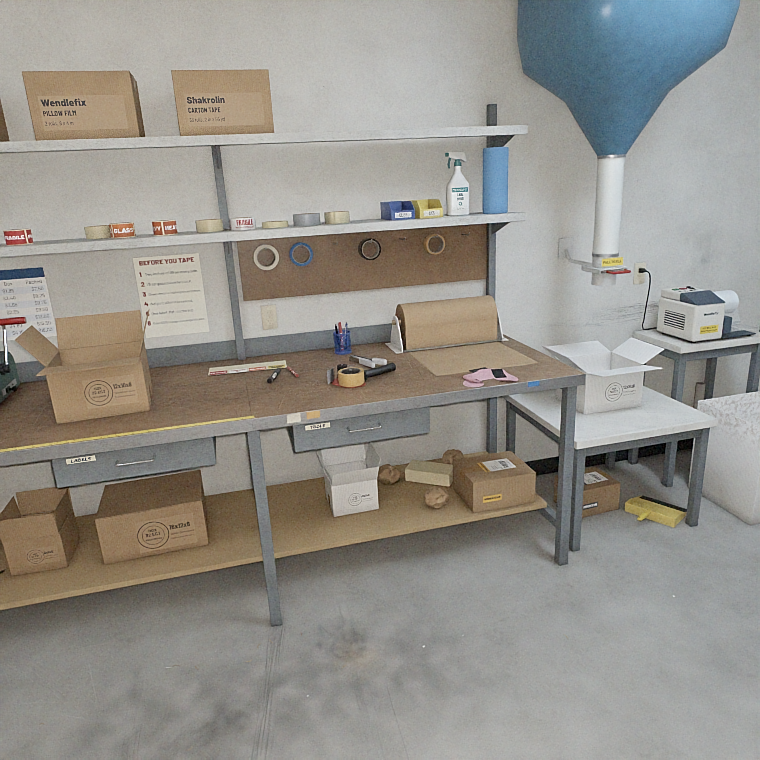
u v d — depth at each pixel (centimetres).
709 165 323.1
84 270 261.6
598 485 306.0
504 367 252.6
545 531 296.1
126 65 244.1
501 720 194.0
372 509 279.5
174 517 251.3
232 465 303.8
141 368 218.3
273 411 216.1
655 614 236.8
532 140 294.9
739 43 307.6
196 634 239.1
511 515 311.7
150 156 255.5
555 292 321.6
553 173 302.4
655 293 337.4
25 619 252.9
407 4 263.7
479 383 233.5
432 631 234.0
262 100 233.1
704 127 316.0
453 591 256.3
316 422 220.1
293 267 281.2
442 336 286.6
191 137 228.0
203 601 258.2
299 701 205.2
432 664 218.0
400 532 262.6
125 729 198.0
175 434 204.8
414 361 267.9
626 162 310.6
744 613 234.9
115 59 242.6
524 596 250.9
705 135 317.5
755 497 287.3
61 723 201.5
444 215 280.3
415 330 282.4
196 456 212.4
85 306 265.8
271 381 247.2
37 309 261.1
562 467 255.8
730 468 299.8
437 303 286.6
